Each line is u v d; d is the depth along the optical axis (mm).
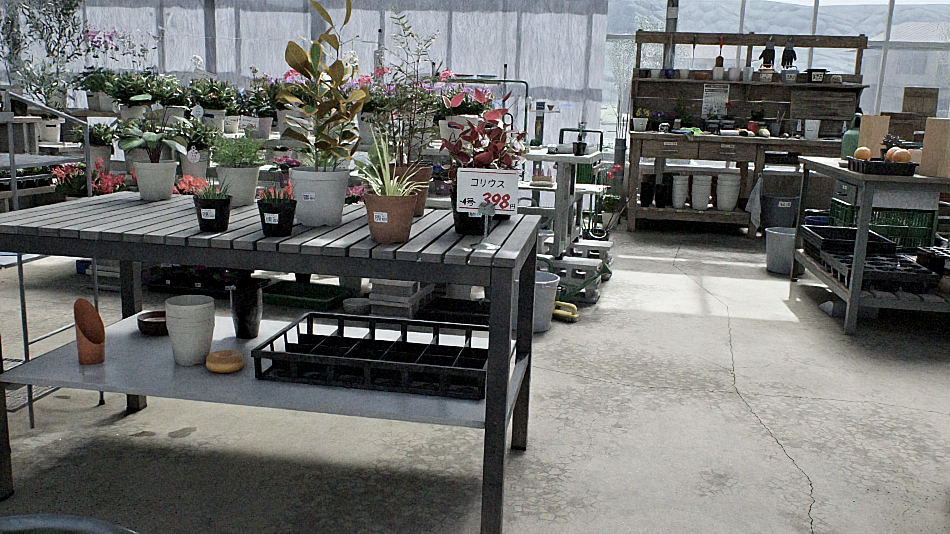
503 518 2065
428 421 1852
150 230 1891
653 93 7243
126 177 4240
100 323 2144
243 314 2342
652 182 6914
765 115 7128
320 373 2092
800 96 6908
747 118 7157
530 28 7073
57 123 5750
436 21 7191
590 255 4963
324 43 7393
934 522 2124
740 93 7126
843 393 3071
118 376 2029
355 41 7341
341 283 4344
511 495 2186
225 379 2035
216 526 1976
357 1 7265
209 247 1833
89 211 2139
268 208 1844
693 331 3840
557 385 3044
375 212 1818
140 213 2137
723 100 7157
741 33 7035
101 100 6819
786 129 6794
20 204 5467
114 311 3817
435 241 1885
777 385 3133
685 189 6686
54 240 1891
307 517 2034
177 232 1878
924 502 2232
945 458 2524
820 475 2374
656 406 2869
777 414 2836
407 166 2249
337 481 2228
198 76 5074
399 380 2074
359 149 4438
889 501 2230
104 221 1992
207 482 2195
